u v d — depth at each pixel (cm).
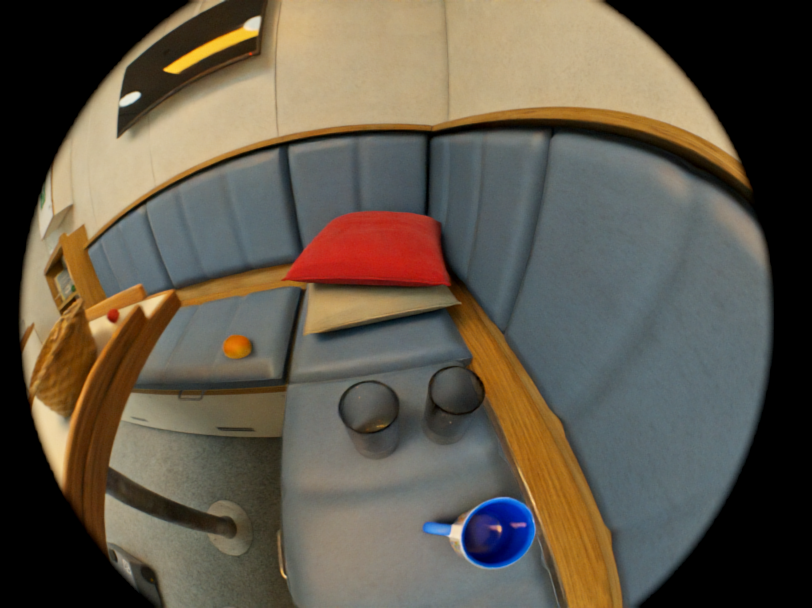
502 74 29.8
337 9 24.6
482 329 64.9
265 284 87.6
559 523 23.3
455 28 31.6
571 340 27.3
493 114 30.3
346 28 32.5
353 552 20.8
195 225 59.6
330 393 43.0
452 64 45.0
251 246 71.9
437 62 46.6
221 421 59.8
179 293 79.1
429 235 52.9
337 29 32.2
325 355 50.6
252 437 74.8
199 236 62.6
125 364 12.1
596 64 9.1
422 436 36.3
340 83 48.6
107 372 9.1
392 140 59.6
